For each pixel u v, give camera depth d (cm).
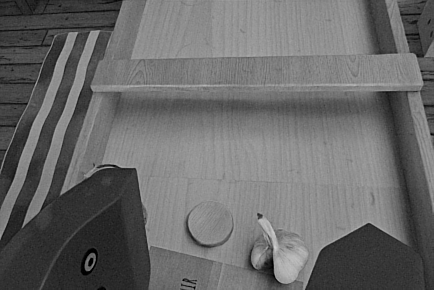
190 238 45.9
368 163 47.3
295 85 47.3
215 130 53.7
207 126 54.3
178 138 54.0
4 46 197.2
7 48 196.0
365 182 46.0
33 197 143.3
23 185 147.3
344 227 43.6
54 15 204.6
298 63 49.0
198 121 55.1
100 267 12.8
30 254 10.6
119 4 200.4
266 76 48.7
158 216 48.1
